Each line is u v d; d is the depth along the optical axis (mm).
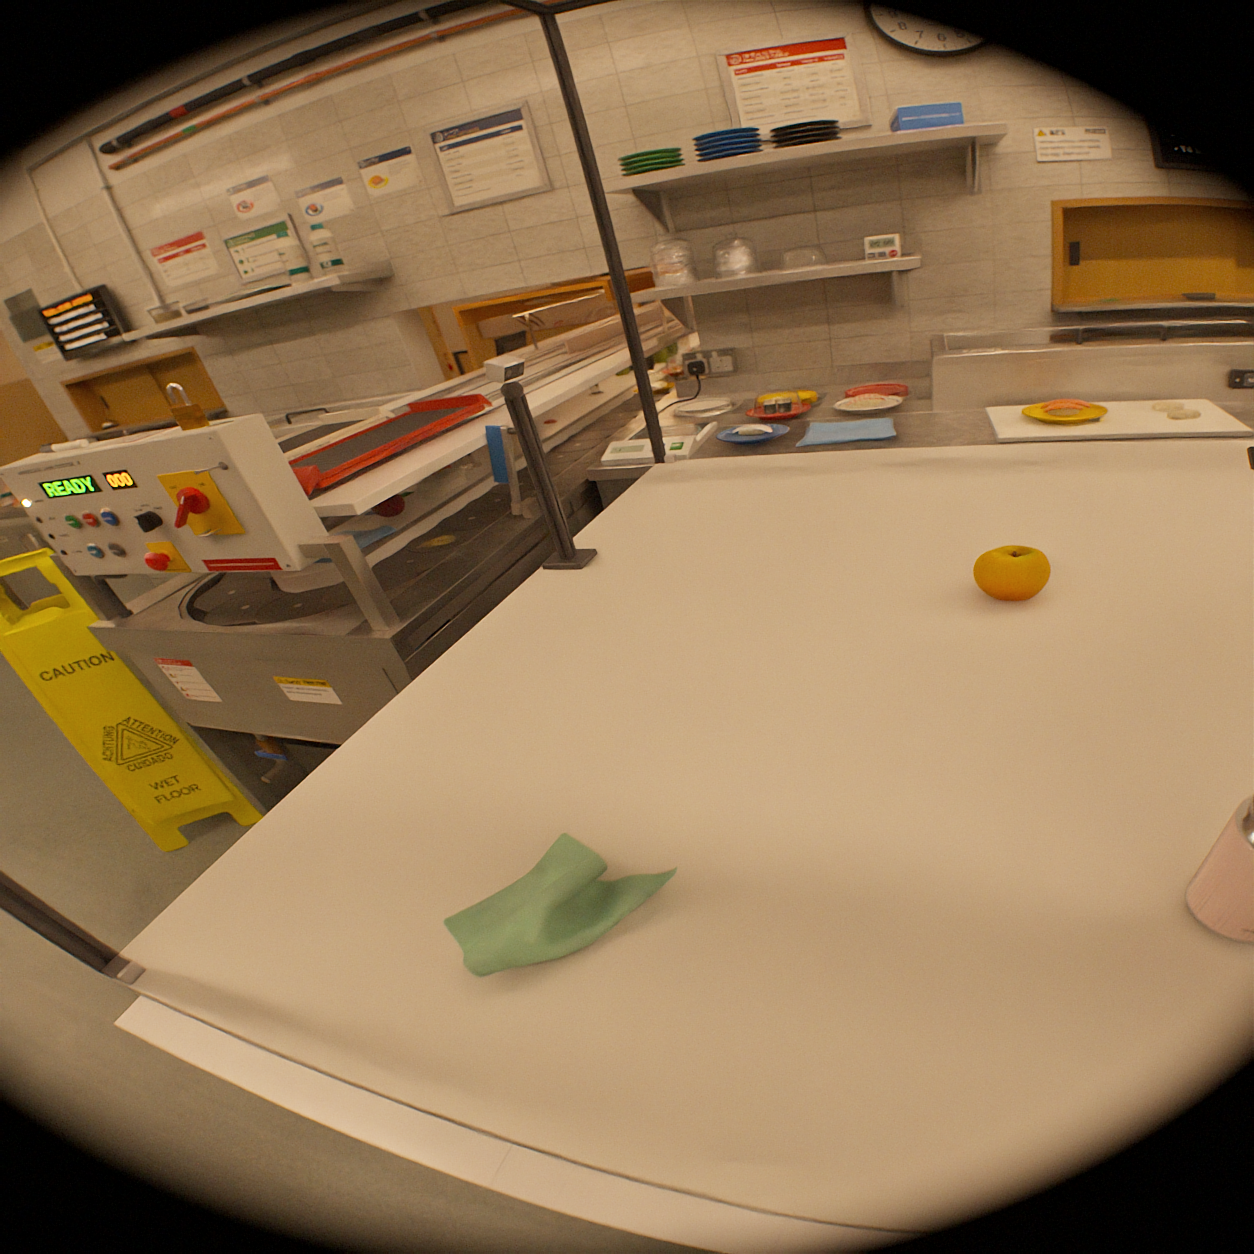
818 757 571
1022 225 1527
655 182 1508
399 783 634
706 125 1582
